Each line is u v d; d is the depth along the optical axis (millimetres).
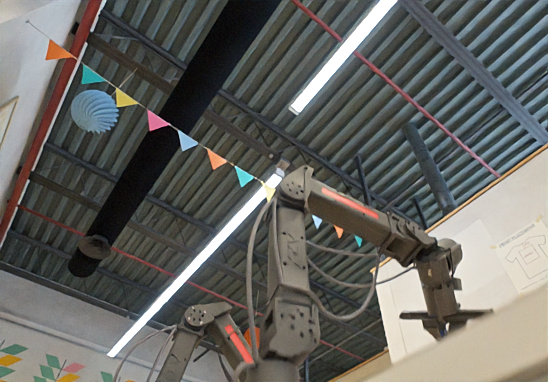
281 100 3632
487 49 3269
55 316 5065
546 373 186
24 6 1991
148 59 3092
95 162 4103
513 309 205
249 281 460
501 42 3267
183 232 4696
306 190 660
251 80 3479
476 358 208
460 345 219
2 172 3135
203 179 4230
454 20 3126
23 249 4673
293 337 434
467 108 3616
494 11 3113
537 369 186
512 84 3461
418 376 231
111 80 3523
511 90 3537
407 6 2609
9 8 1905
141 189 3260
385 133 3841
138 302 5618
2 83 2179
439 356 227
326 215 718
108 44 2793
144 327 5750
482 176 4159
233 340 896
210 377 5905
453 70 3427
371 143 3872
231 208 4462
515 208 2064
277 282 511
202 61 2568
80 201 3748
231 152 3960
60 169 4120
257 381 399
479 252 2110
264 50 3331
